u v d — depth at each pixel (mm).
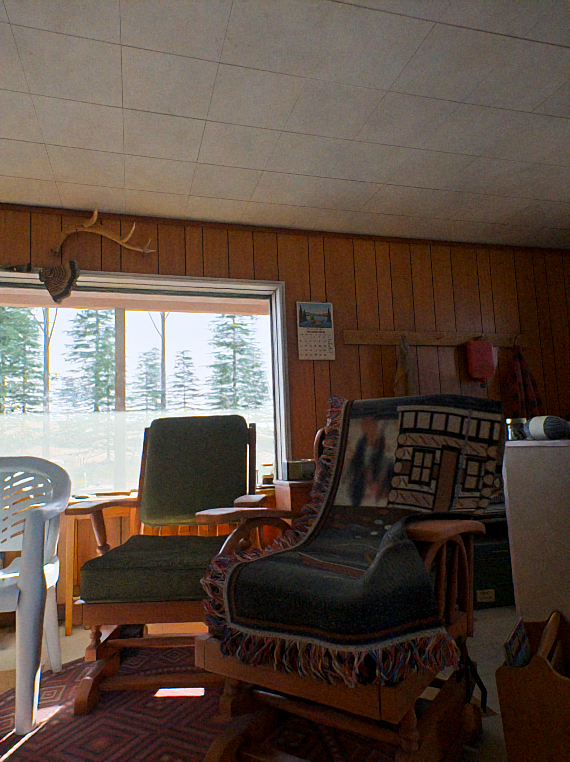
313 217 3061
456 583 1376
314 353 3140
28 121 2103
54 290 2730
